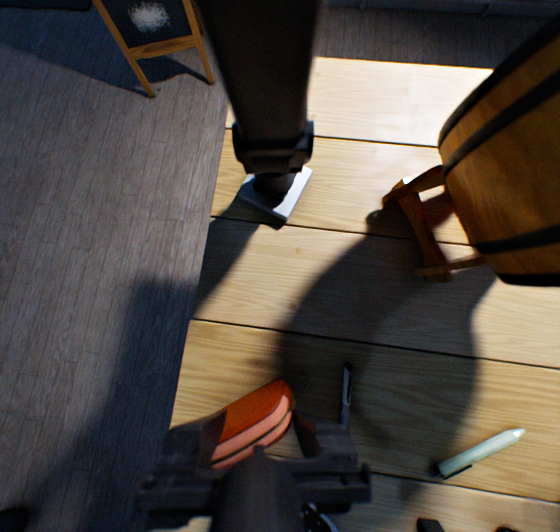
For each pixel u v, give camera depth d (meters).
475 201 0.170
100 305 1.043
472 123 0.158
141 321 1.024
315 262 0.298
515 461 0.252
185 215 1.104
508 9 1.216
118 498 0.907
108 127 1.205
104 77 1.261
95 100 1.237
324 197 0.314
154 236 1.091
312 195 0.315
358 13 1.276
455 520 0.245
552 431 0.256
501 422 0.259
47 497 0.916
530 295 0.282
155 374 0.983
